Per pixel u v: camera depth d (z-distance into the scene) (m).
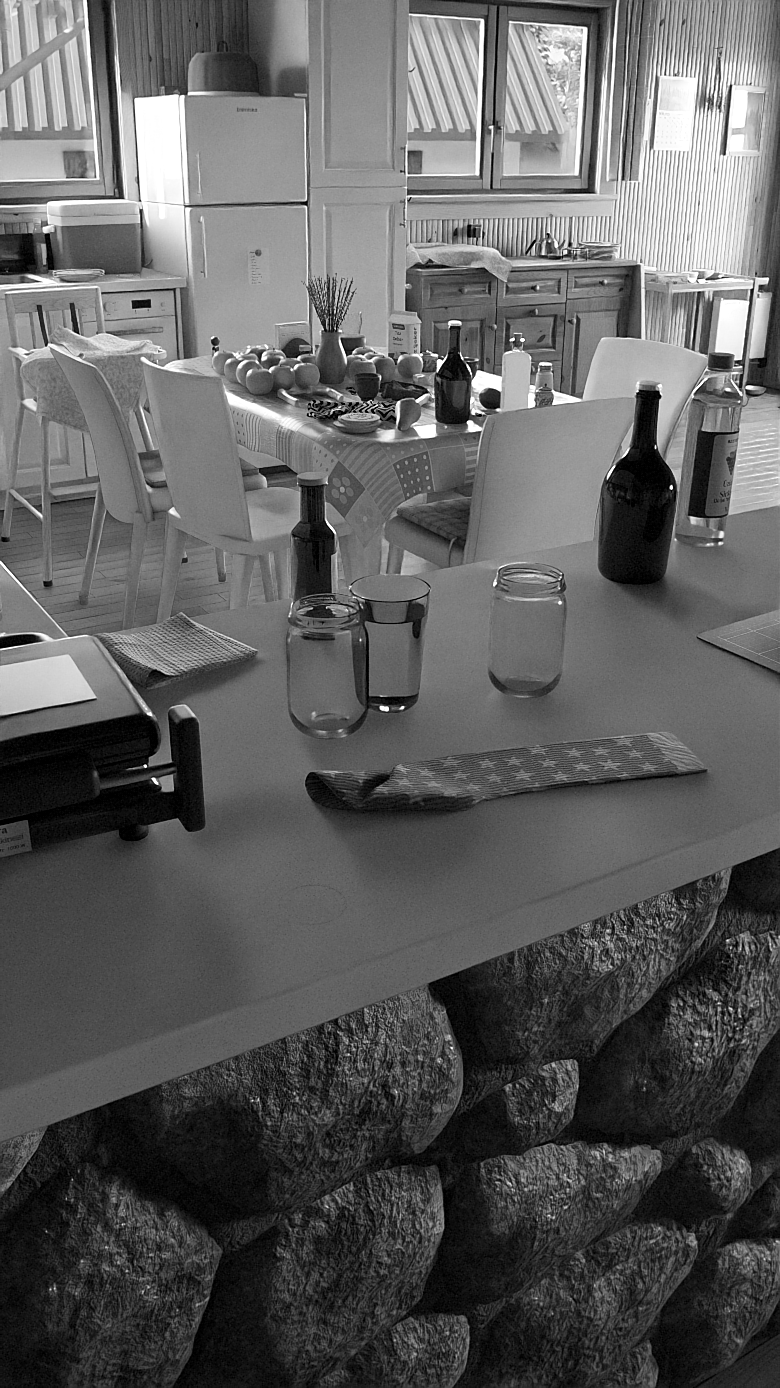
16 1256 0.814
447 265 5.759
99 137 5.142
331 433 2.932
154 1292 0.884
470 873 0.934
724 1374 1.495
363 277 5.355
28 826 0.919
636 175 6.447
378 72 5.030
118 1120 0.832
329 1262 0.983
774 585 1.545
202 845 0.967
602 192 6.506
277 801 1.033
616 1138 1.174
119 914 0.880
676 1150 1.232
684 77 6.520
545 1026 1.020
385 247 5.355
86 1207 0.829
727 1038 1.159
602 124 6.355
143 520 3.526
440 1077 0.960
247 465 3.696
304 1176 0.920
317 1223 0.969
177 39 5.108
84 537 4.642
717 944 1.127
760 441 6.243
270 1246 0.949
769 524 1.792
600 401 2.819
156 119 4.920
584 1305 1.223
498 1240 1.087
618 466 1.504
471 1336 1.167
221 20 5.170
